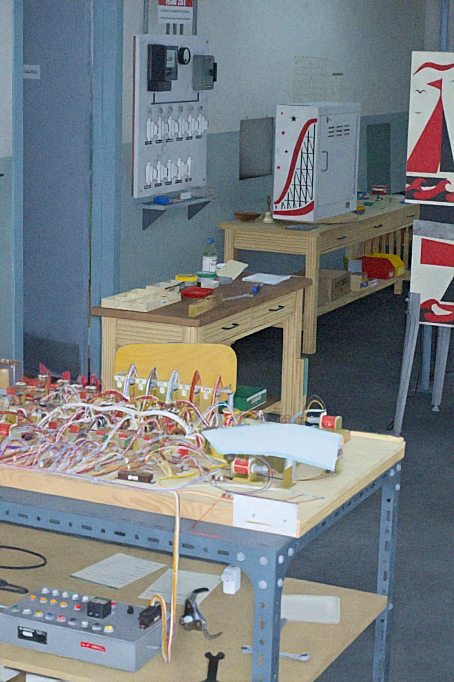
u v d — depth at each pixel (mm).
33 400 3669
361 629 3371
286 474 3086
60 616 3170
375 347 8853
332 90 10160
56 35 7499
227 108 8657
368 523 5642
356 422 7118
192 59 8080
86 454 3271
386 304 10292
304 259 10027
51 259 7749
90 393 3679
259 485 3100
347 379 8007
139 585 3582
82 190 7542
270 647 2857
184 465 3177
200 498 3003
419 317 6734
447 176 6483
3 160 6588
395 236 11011
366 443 3443
